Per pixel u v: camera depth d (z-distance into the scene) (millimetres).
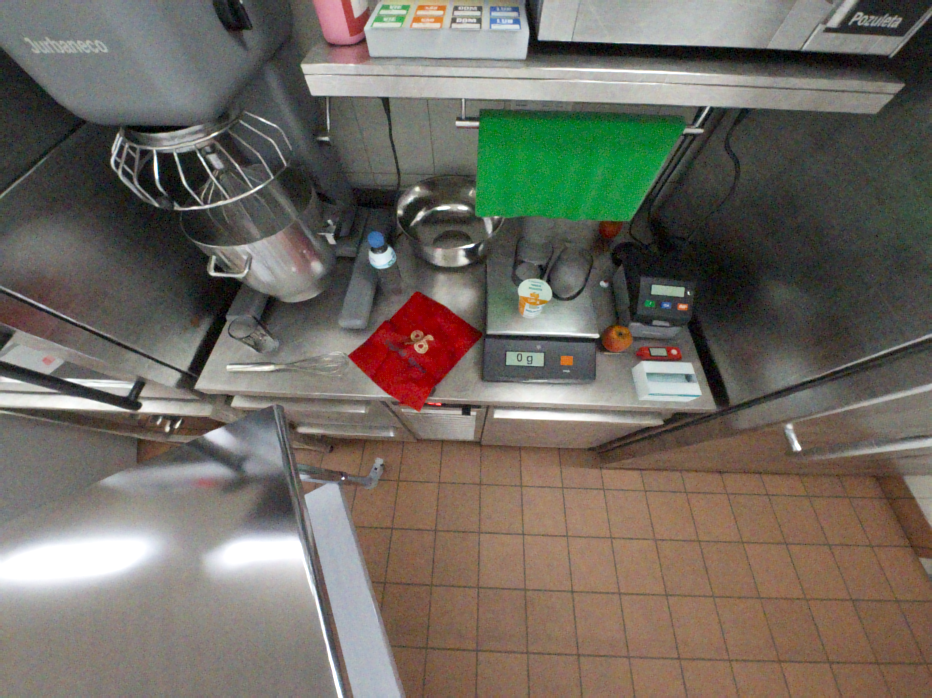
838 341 469
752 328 620
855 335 448
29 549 497
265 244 533
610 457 1231
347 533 921
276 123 584
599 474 1438
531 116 459
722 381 691
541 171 532
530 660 1127
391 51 386
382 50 385
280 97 547
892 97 386
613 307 810
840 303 468
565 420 762
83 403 778
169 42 321
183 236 678
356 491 1399
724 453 875
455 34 369
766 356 588
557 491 1403
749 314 628
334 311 799
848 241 460
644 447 993
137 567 488
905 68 398
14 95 414
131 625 453
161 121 380
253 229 715
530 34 433
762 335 598
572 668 1116
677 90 394
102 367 564
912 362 386
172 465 563
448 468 1448
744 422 630
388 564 1267
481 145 494
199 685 423
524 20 379
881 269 420
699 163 786
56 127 460
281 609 465
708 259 746
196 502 534
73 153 482
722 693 1083
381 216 903
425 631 1165
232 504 533
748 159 640
